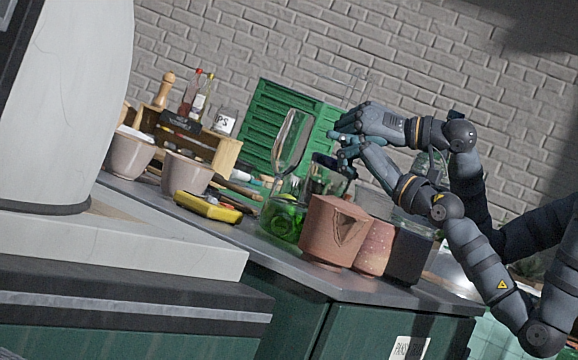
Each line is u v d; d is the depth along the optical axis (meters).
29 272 1.844
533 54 8.748
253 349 2.429
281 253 2.584
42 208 1.956
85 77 1.953
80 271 1.984
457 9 8.960
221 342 2.328
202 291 2.224
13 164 1.868
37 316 1.887
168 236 2.245
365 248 2.729
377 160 2.724
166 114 6.813
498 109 8.794
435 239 8.593
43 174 1.936
